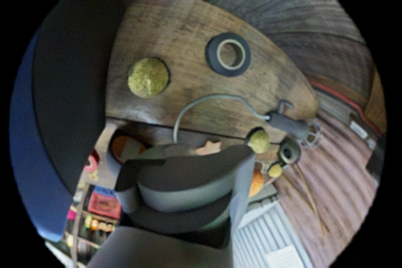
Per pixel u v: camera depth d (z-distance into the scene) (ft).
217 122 0.647
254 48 0.466
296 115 0.805
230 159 0.233
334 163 1.060
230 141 0.741
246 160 0.228
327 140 1.302
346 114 0.602
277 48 0.477
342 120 0.861
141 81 0.337
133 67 0.335
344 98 0.384
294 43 0.431
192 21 0.357
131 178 0.166
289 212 1.668
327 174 1.152
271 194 1.863
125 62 0.385
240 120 0.678
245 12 0.392
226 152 0.277
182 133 0.628
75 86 0.181
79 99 0.216
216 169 0.196
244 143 0.779
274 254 1.310
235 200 0.238
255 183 0.845
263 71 0.543
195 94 0.539
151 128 0.571
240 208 0.247
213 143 0.673
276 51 0.487
